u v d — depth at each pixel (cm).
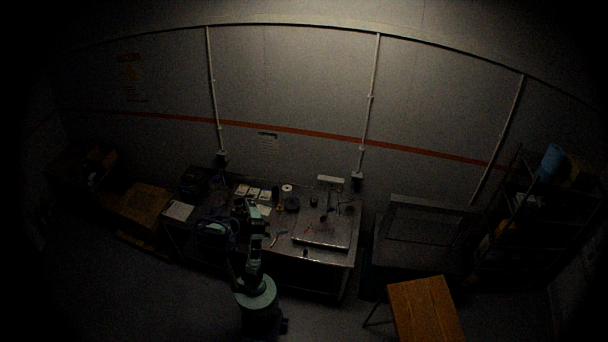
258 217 181.5
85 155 308.4
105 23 197.8
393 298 180.1
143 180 346.7
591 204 192.6
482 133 204.8
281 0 173.7
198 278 283.0
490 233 222.3
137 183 317.3
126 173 327.3
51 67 245.6
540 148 194.7
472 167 227.9
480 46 161.3
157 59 220.9
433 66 182.3
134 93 251.5
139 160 320.7
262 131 252.1
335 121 230.9
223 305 261.3
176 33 201.4
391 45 180.5
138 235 295.0
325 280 271.6
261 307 185.5
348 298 277.5
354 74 201.4
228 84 227.2
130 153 316.6
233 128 256.6
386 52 184.8
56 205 322.4
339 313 263.5
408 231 253.6
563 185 156.9
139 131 286.5
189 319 242.0
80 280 242.0
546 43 137.4
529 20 132.7
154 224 273.0
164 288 265.5
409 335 156.6
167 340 217.3
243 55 207.6
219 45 204.6
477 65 171.2
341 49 190.8
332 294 260.3
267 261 276.6
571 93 148.5
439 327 159.0
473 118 199.0
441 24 160.5
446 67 179.9
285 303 270.4
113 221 305.0
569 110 161.4
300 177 278.3
